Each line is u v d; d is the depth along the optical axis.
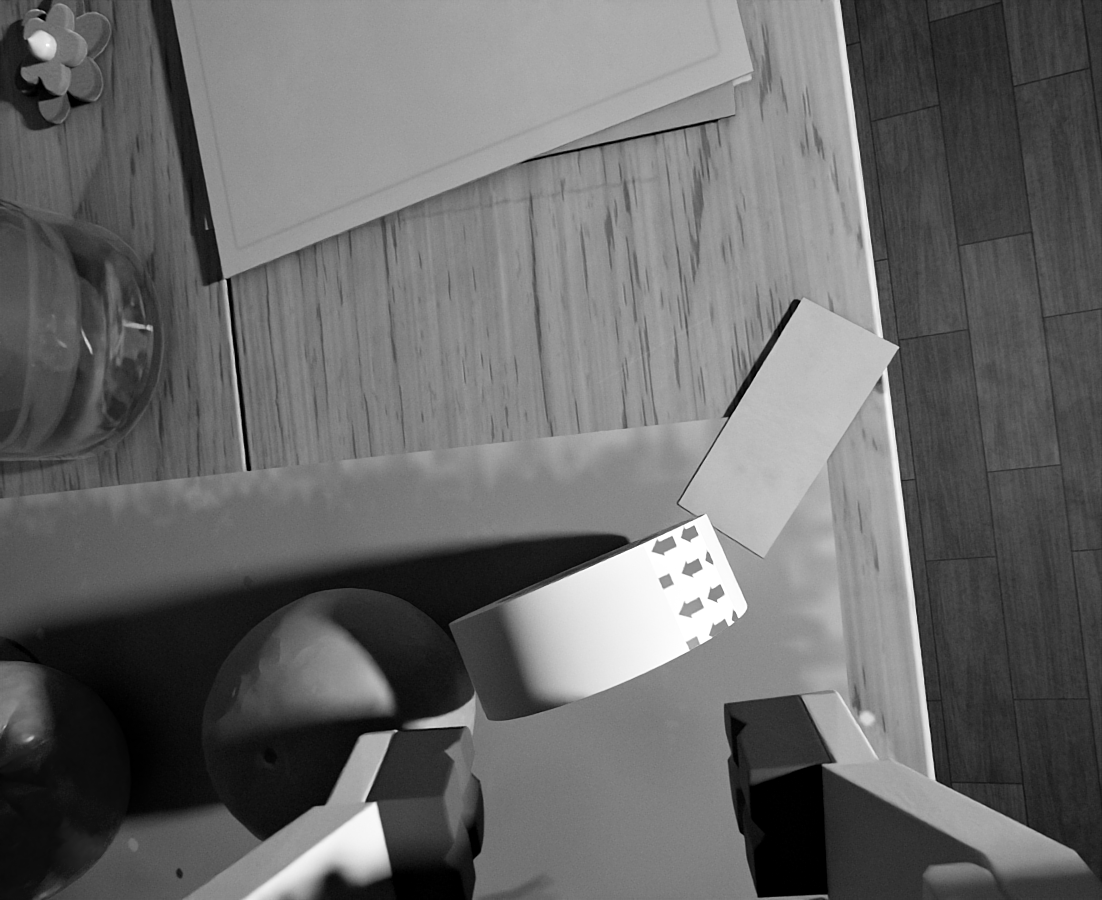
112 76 0.229
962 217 0.812
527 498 0.185
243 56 0.208
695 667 0.172
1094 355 0.774
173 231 0.222
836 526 0.161
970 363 0.813
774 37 0.163
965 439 0.817
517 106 0.181
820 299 0.161
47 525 0.243
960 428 0.818
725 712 0.100
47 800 0.191
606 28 0.173
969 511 0.817
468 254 0.189
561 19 0.176
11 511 0.249
